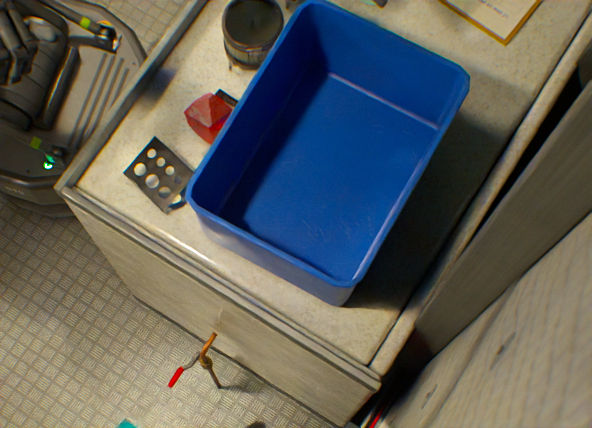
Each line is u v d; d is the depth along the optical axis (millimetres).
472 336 853
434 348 1192
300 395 1618
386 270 1163
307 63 1228
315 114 1215
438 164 1193
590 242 497
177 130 1221
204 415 1975
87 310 2042
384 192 1186
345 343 1144
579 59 1206
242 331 1327
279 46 1080
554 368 396
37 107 1813
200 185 1071
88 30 1869
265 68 1073
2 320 2046
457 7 1240
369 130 1207
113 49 1901
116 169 1213
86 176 1212
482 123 1203
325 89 1223
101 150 1220
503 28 1230
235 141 1113
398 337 1143
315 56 1211
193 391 1988
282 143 1208
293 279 1123
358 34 1106
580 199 604
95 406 1991
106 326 2031
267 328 1167
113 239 1268
